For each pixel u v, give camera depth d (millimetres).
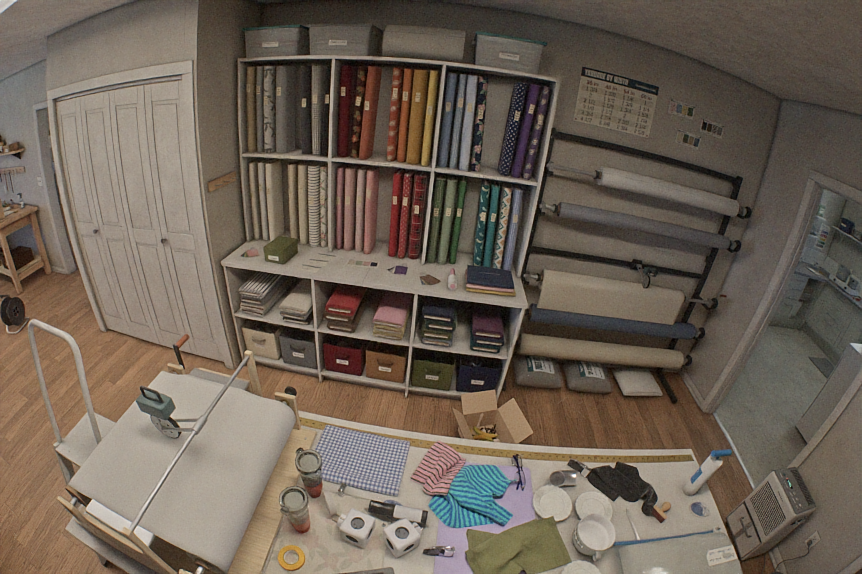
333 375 2517
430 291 2098
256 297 2302
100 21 1428
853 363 1681
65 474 952
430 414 2413
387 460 1100
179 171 1891
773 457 1967
